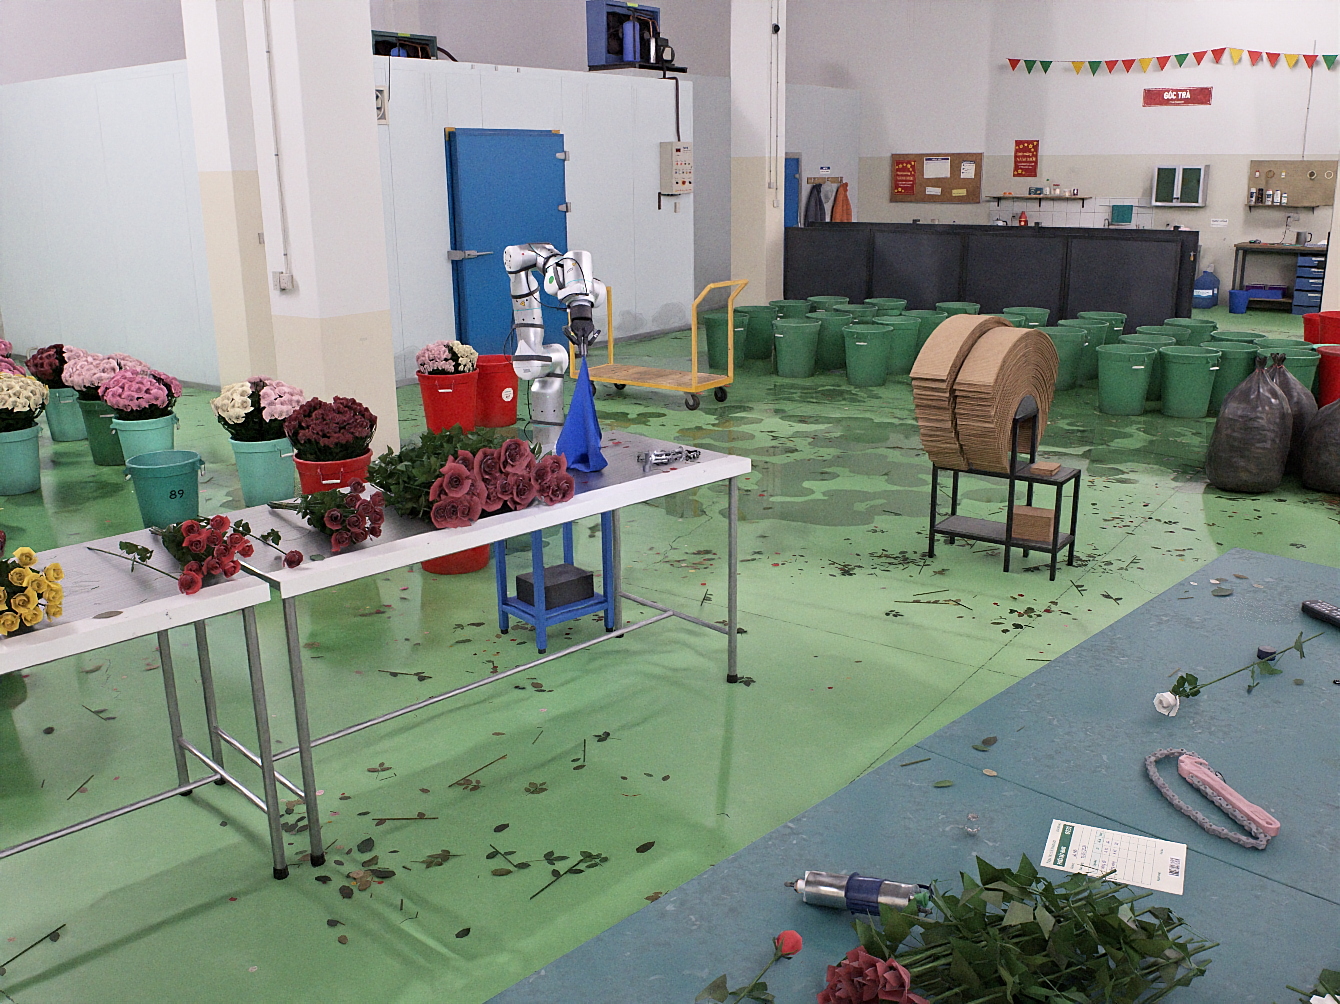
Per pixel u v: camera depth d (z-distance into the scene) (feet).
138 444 23.809
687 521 20.867
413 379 34.773
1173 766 6.975
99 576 9.876
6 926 9.695
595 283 13.563
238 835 11.084
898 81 58.501
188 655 15.290
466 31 58.616
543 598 15.040
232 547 9.702
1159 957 4.950
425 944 9.488
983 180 57.133
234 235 29.217
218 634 15.986
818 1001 4.824
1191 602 9.594
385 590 17.615
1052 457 25.077
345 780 12.096
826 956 5.343
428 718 13.466
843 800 6.676
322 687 14.304
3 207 39.184
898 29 57.876
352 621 16.409
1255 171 49.846
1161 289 38.448
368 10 23.550
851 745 12.711
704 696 13.950
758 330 37.996
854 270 44.861
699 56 64.857
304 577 9.833
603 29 46.198
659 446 14.259
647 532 20.267
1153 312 38.765
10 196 38.733
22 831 11.142
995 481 23.230
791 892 5.828
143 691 14.222
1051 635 15.591
